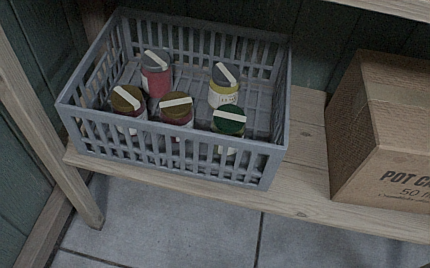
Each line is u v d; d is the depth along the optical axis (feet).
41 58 2.288
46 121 1.902
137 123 1.746
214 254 3.168
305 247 3.275
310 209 2.094
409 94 1.845
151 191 3.529
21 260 2.413
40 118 1.835
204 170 2.167
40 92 2.363
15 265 2.385
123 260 3.058
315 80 2.996
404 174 1.758
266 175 1.949
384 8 0.834
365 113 1.809
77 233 3.174
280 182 2.201
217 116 2.041
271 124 2.409
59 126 2.727
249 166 1.906
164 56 2.344
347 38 2.581
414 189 1.873
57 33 2.416
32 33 2.129
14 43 1.979
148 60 2.305
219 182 2.125
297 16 2.537
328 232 3.391
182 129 1.726
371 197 2.015
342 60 2.758
